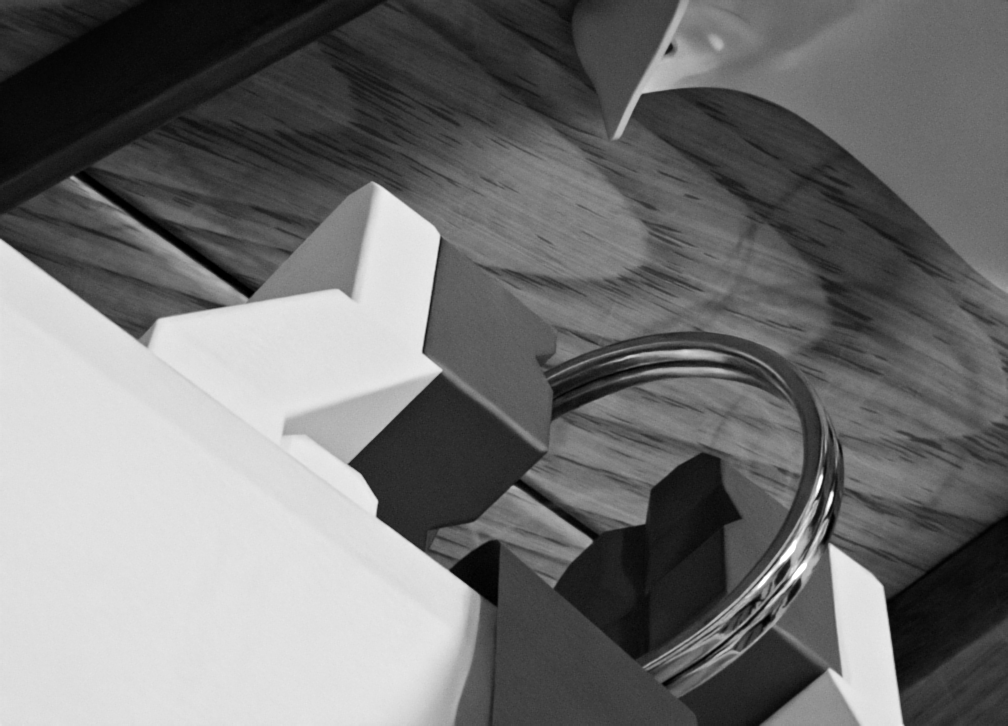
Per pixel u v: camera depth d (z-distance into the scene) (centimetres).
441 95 43.2
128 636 8.6
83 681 8.3
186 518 9.3
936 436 49.8
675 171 44.9
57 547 8.7
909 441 49.8
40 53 41.7
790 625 14.7
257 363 12.1
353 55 42.5
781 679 14.7
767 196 45.5
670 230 45.7
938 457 50.2
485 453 14.0
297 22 38.5
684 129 44.3
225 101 42.7
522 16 42.4
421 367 13.5
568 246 45.6
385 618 9.8
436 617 10.1
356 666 9.5
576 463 49.0
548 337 15.0
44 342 9.4
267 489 9.9
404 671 9.7
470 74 43.0
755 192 45.4
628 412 48.4
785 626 14.6
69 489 8.9
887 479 50.4
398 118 43.4
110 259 44.5
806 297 47.1
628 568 15.9
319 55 42.4
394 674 9.6
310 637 9.4
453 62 42.8
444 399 13.8
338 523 10.1
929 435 49.8
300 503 10.0
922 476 50.4
